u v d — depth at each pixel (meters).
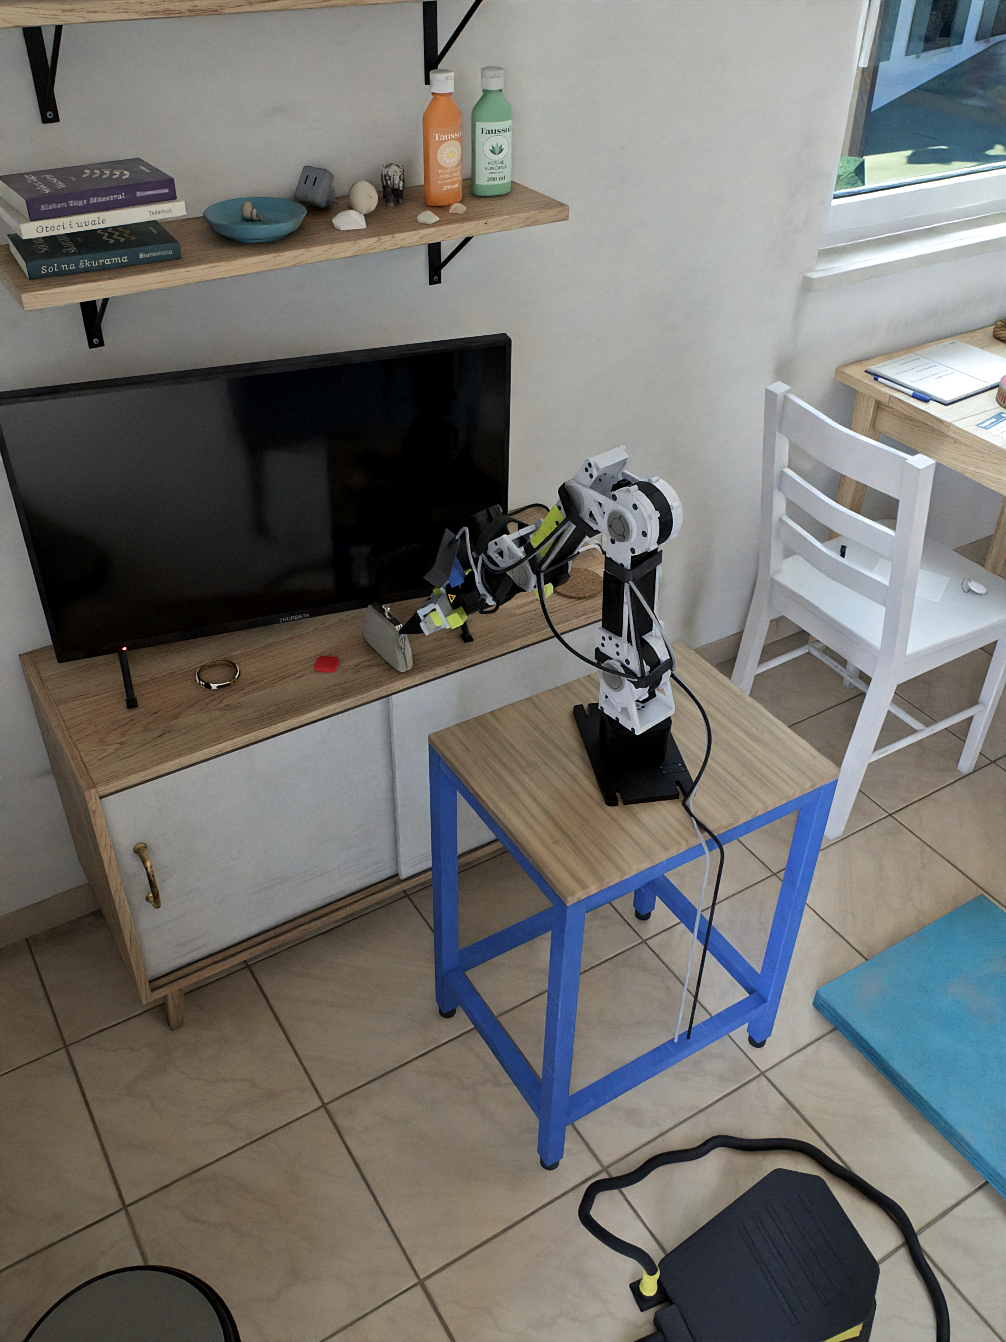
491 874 2.326
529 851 1.491
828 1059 1.998
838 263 2.408
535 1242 1.735
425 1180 1.810
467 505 1.842
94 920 2.212
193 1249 1.718
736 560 2.734
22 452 1.549
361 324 1.877
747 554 2.744
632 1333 1.635
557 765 1.625
